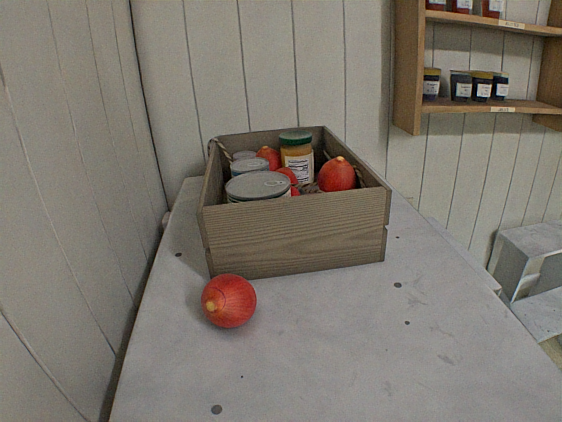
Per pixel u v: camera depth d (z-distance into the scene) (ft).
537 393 0.917
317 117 3.005
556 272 3.935
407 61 2.581
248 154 2.449
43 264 1.124
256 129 2.988
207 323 1.398
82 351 1.294
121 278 1.898
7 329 0.850
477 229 3.935
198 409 1.027
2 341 0.815
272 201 1.467
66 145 1.391
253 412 1.015
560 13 2.550
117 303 1.781
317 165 2.761
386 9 2.586
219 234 1.495
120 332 1.747
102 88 1.829
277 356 1.226
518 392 0.938
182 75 2.664
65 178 1.369
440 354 1.153
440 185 3.537
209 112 2.854
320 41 2.676
